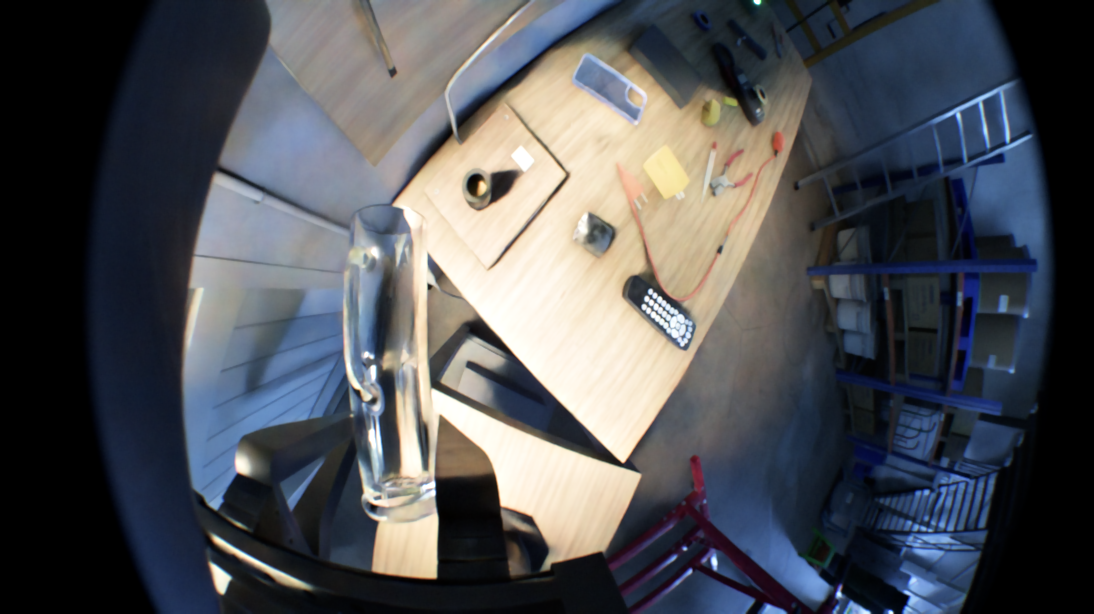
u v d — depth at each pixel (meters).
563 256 0.469
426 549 0.410
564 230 0.469
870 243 1.517
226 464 0.286
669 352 0.529
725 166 0.561
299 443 0.063
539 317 0.460
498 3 0.235
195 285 0.086
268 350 0.388
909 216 1.092
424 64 0.223
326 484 0.079
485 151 0.403
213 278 0.108
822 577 2.692
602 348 0.491
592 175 0.481
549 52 0.455
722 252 0.565
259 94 0.087
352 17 0.113
